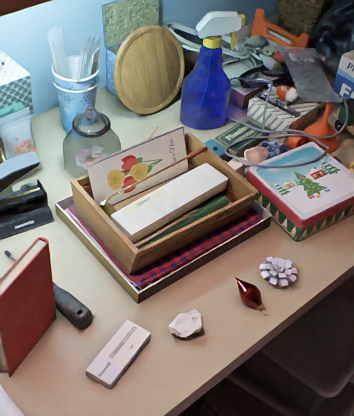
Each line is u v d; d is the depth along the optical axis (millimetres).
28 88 1157
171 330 994
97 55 1223
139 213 1076
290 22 1670
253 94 1434
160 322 1019
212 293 1066
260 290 1077
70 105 1271
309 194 1168
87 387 931
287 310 1051
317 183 1190
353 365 1514
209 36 1243
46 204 1165
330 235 1178
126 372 952
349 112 1366
